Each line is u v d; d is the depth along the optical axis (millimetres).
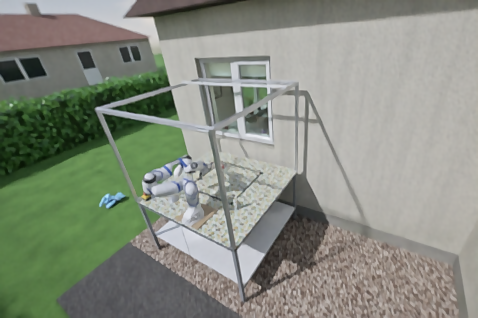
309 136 2550
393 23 1731
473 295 1811
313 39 2074
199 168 2159
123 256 2822
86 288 2491
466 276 2002
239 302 2225
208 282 2433
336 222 2917
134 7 2711
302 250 2676
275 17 2159
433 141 1946
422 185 2156
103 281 2547
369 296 2168
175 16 2761
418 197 2227
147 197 2451
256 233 2657
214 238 1930
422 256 2476
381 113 2058
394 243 2610
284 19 2126
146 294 2372
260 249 2458
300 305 2152
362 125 2194
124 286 2472
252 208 2213
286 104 2518
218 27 2524
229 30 2471
